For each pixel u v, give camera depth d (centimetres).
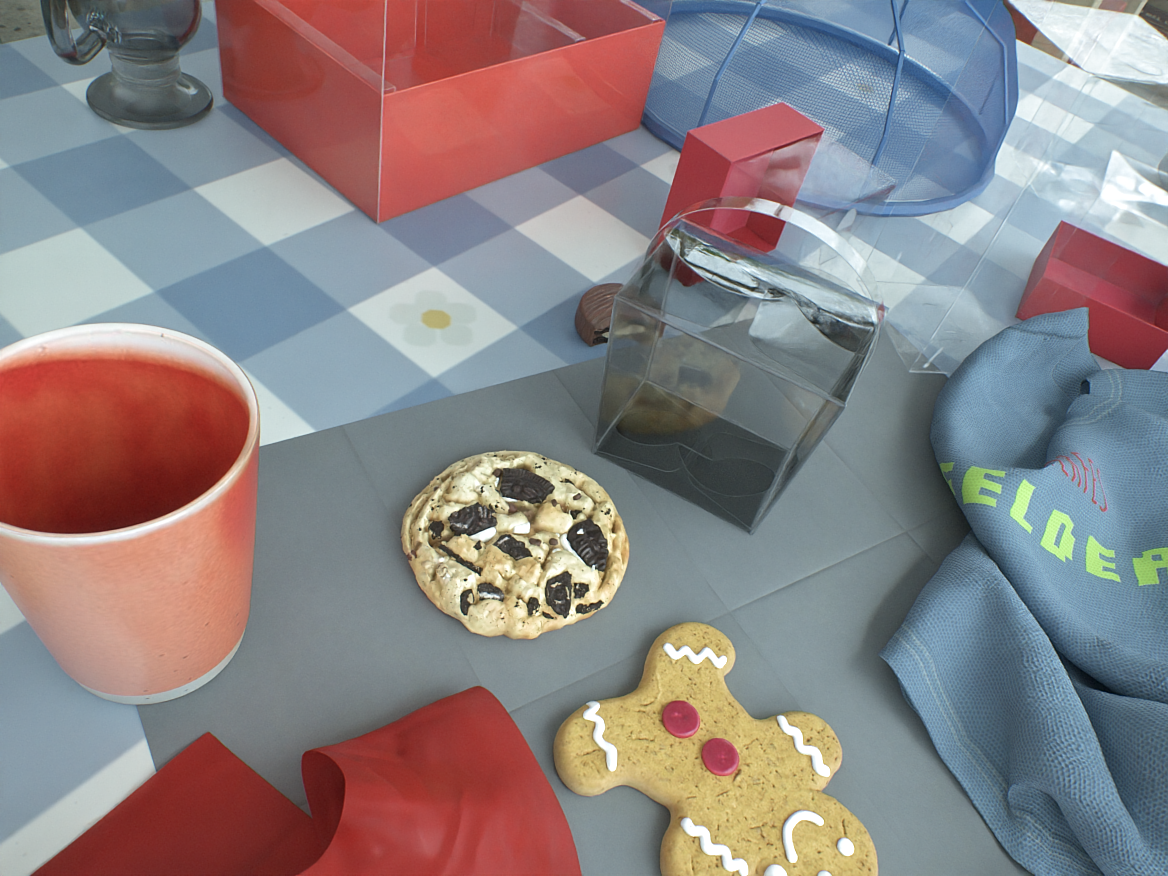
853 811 32.5
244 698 30.9
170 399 28.7
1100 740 33.4
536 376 44.4
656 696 33.0
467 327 45.8
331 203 50.5
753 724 33.0
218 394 27.7
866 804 32.8
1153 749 31.3
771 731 32.9
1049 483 41.0
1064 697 33.4
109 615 24.9
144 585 24.3
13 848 26.7
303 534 35.8
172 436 29.7
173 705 30.3
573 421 42.8
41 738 28.8
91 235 45.0
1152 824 30.5
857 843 30.8
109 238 45.1
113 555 22.8
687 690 33.4
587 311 46.3
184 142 51.7
